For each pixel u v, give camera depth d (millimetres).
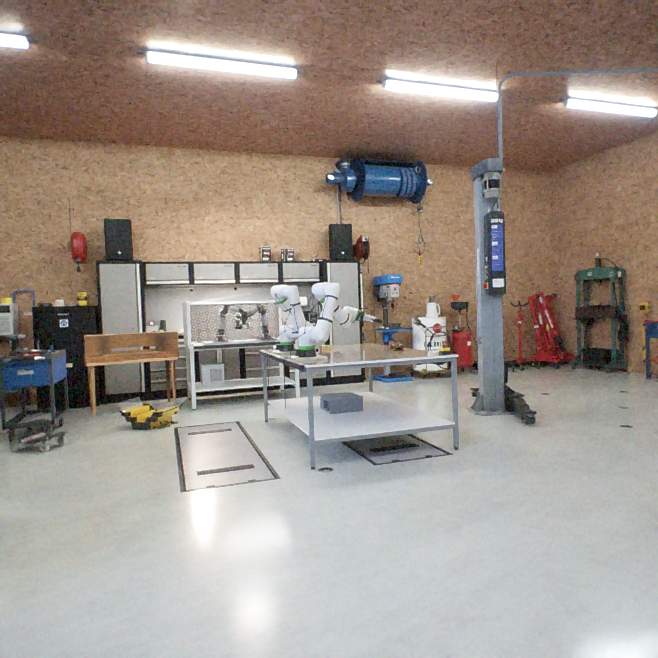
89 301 7428
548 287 10019
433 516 2894
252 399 7043
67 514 3117
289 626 1929
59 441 4847
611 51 5244
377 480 3535
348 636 1857
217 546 2616
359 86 5857
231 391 7644
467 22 4613
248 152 8111
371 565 2366
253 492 3385
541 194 9920
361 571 2315
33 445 4877
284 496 3292
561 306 9816
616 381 7486
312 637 1859
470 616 1951
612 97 6433
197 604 2097
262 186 8193
